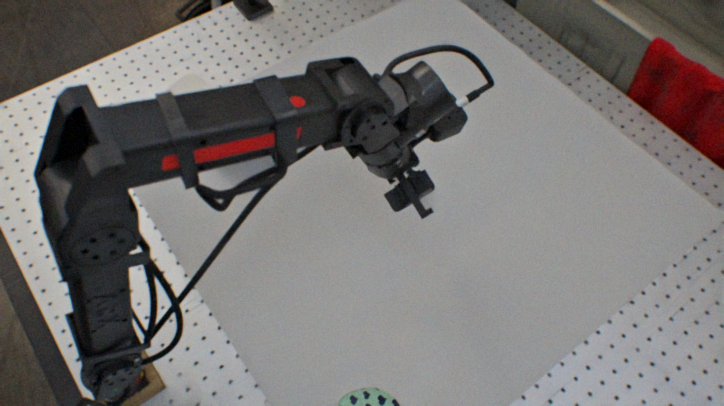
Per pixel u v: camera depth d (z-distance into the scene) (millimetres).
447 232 863
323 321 785
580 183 915
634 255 849
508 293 813
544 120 983
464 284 819
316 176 912
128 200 408
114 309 540
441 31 1094
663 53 973
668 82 996
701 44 1420
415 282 819
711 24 1377
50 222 424
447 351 767
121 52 1050
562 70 1050
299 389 737
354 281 818
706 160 948
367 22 1103
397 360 759
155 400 728
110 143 385
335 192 896
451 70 1041
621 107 1006
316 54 1055
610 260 844
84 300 503
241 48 1062
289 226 863
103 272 474
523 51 1074
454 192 901
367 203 887
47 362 754
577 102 1006
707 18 1378
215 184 900
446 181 912
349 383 742
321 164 924
